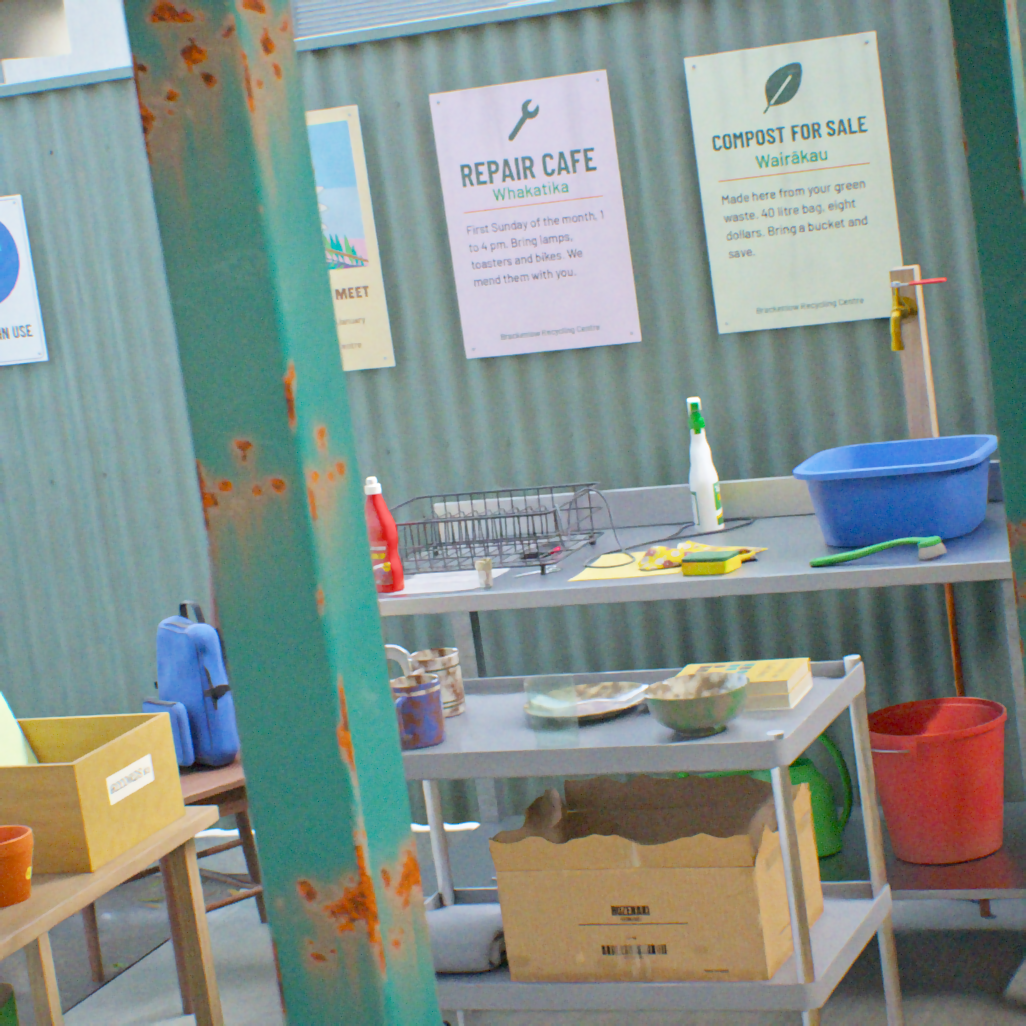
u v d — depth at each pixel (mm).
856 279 5697
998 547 4831
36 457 6561
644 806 4162
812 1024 3727
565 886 3905
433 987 1480
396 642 6285
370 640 1437
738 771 5275
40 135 6383
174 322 1393
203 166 1368
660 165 5833
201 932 5115
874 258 5673
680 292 5875
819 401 5797
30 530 6621
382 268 6121
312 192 1410
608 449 6006
